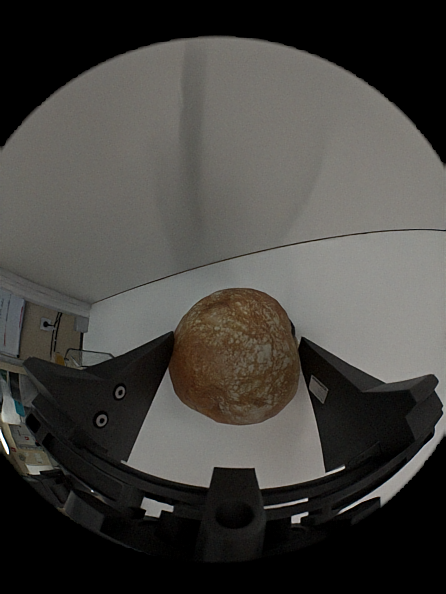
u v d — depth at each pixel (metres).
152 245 0.136
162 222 0.111
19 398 0.394
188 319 0.102
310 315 0.119
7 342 0.364
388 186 0.052
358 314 0.101
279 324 0.087
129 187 0.076
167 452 0.128
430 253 0.061
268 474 0.085
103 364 0.055
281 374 0.075
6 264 0.088
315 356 0.072
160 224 0.113
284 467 0.083
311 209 0.098
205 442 0.119
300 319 0.122
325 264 0.123
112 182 0.069
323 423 0.053
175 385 0.094
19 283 0.127
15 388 0.390
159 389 0.156
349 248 0.116
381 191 0.060
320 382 0.064
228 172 0.075
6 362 0.305
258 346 0.076
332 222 0.107
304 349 0.085
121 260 0.152
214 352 0.078
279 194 0.089
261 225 0.119
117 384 0.051
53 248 0.106
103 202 0.081
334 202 0.087
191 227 0.120
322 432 0.051
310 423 0.092
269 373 0.073
